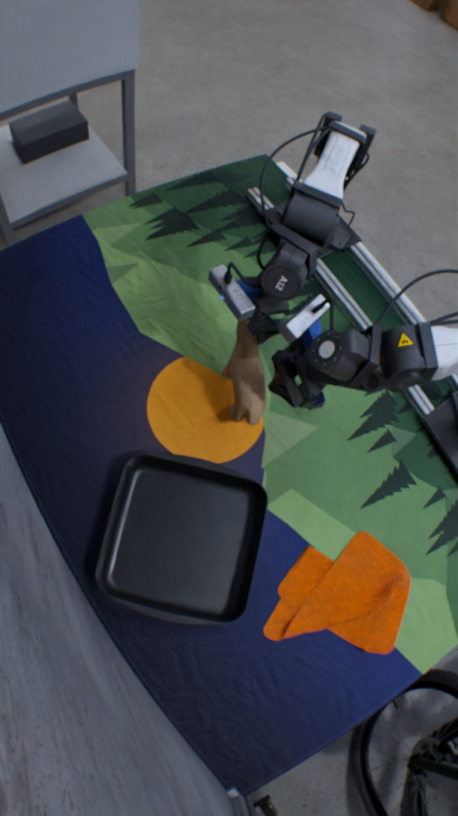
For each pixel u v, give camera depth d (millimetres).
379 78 2954
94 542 804
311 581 822
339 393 981
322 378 675
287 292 612
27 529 645
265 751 681
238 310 637
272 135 2377
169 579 793
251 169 1222
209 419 923
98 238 1062
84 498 832
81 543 800
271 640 775
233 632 773
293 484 894
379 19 3628
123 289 1013
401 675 765
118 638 742
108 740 371
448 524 899
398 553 864
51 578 616
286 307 738
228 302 654
